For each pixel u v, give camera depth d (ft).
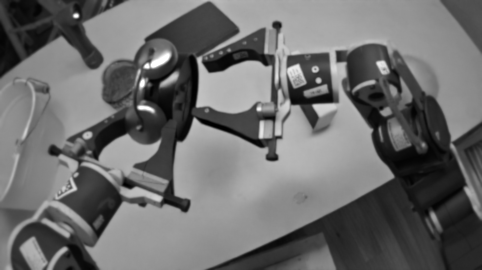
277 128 0.980
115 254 1.685
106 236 1.718
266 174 1.860
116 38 2.203
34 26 2.930
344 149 1.913
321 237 2.806
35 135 1.522
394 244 4.245
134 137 1.024
